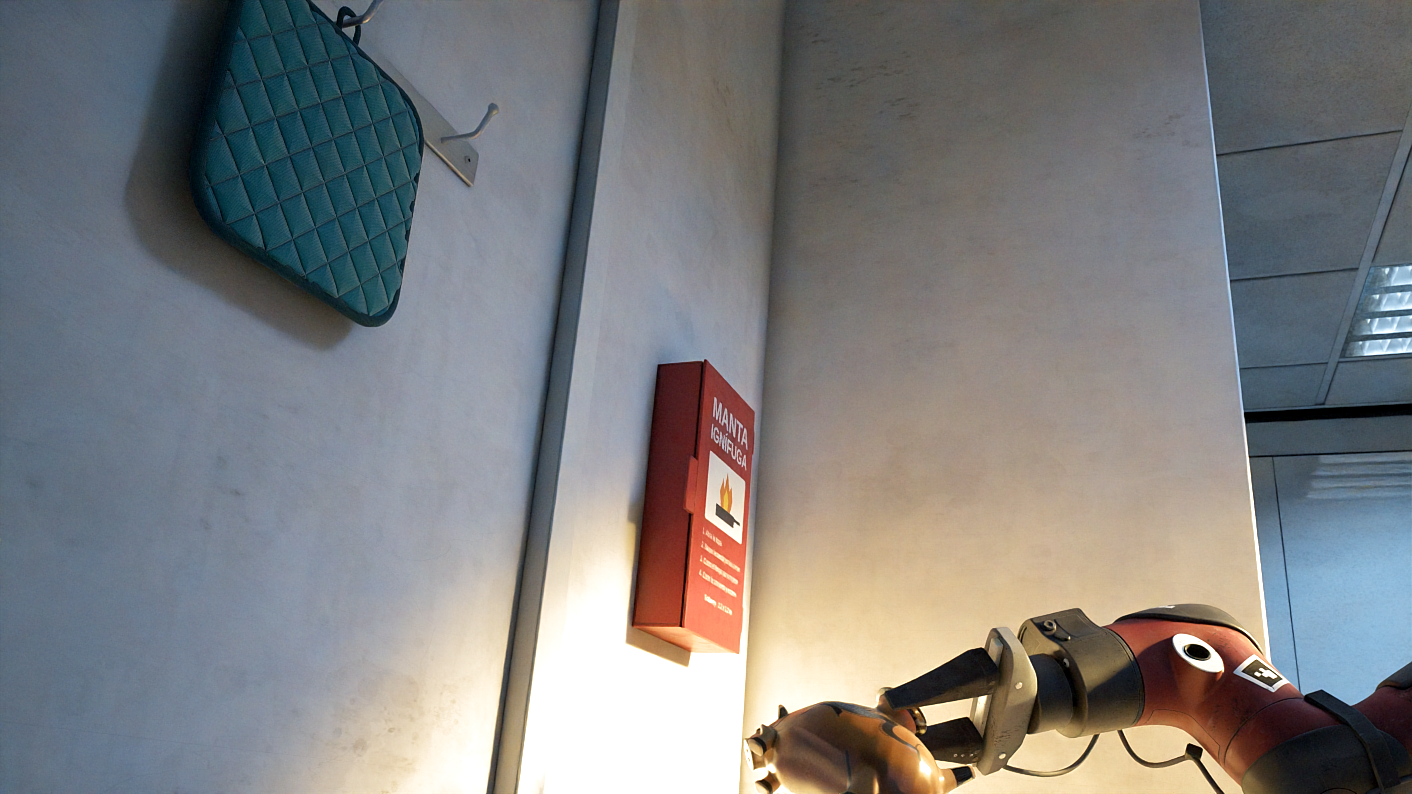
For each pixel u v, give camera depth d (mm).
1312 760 801
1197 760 873
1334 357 3214
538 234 1027
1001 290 1539
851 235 1660
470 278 916
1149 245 1485
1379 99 2127
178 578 620
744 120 1621
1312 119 2199
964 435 1482
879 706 870
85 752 559
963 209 1607
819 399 1580
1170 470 1369
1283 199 2468
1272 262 2728
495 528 926
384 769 774
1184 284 1448
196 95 655
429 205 868
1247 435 3657
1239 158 2338
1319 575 3422
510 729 910
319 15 722
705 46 1485
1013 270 1544
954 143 1654
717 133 1507
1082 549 1372
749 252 1602
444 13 905
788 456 1565
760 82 1707
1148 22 1609
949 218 1610
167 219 629
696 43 1453
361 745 753
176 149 638
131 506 594
